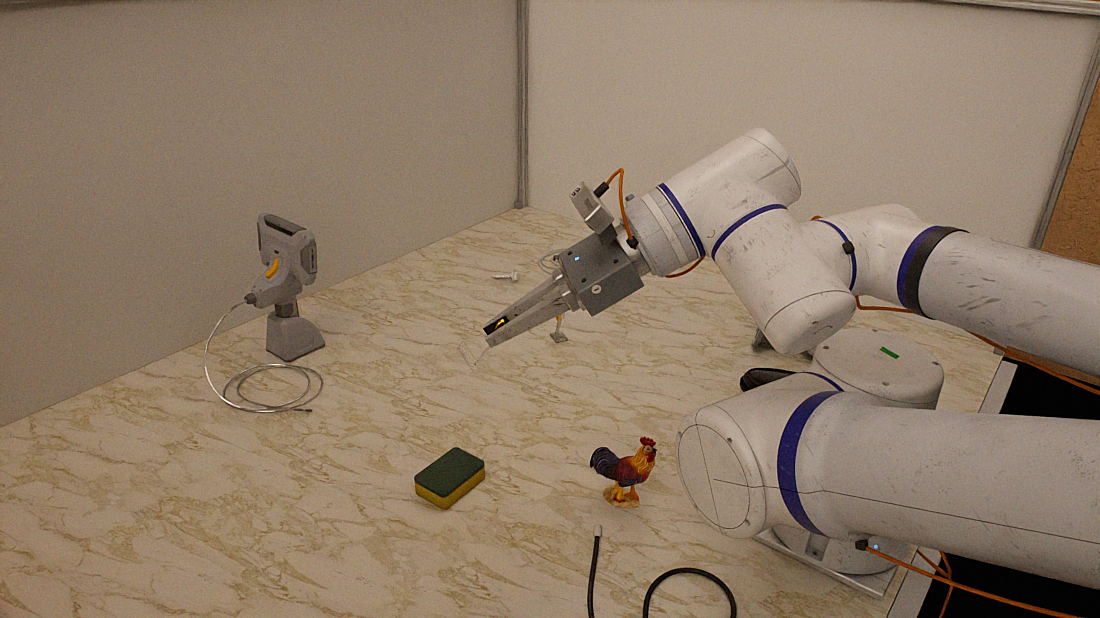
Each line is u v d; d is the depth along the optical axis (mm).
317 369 1441
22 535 1051
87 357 1344
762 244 807
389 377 1423
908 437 691
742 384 1402
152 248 1381
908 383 907
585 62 1929
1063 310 676
